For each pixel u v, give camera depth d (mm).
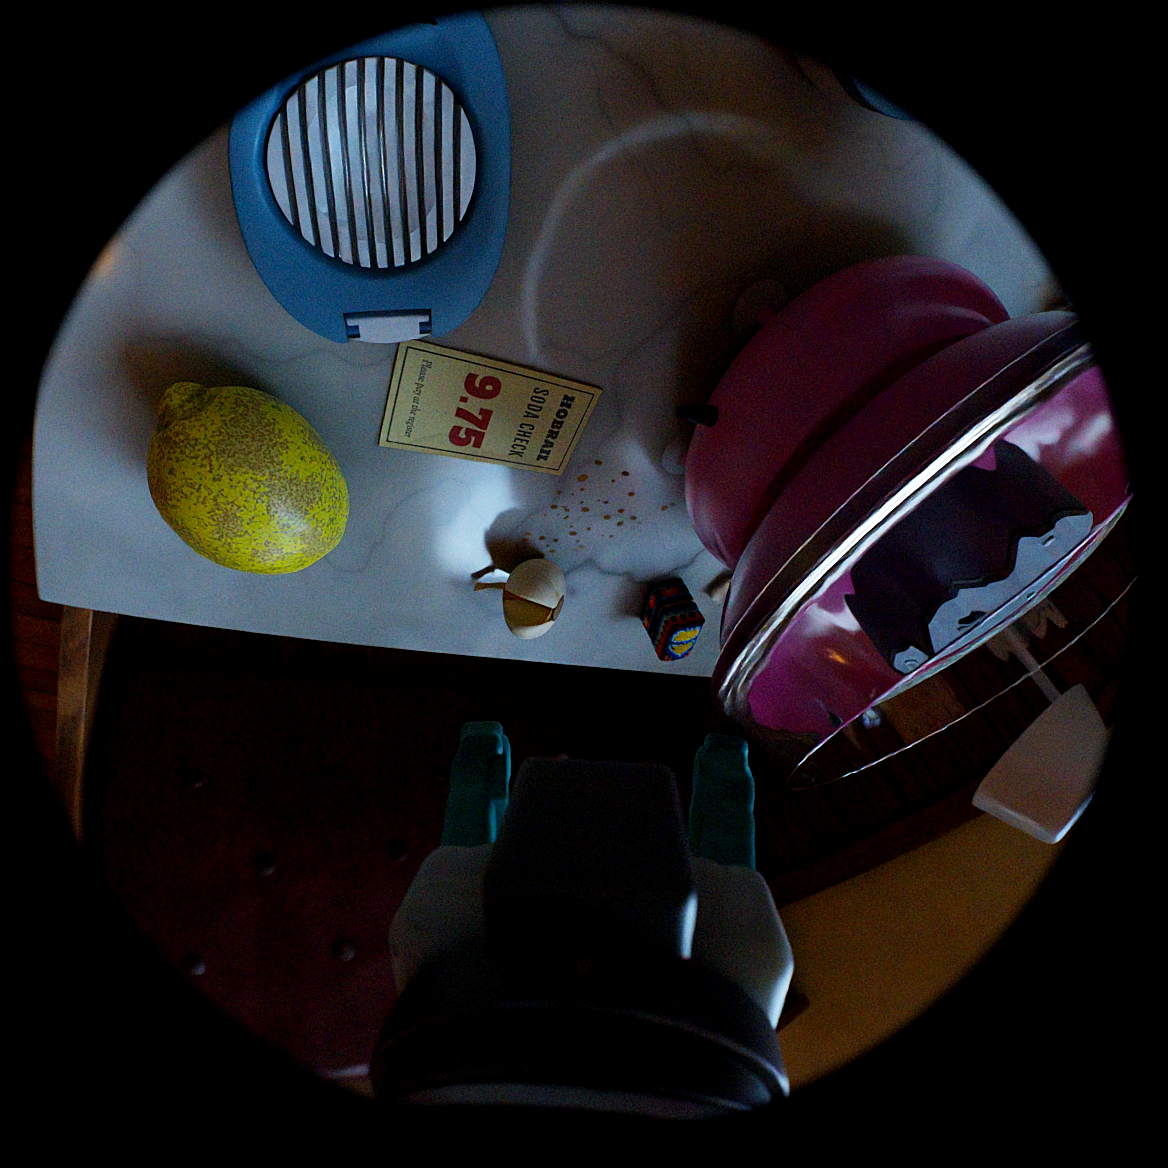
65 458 198
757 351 237
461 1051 56
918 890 754
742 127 190
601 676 1167
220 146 140
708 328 265
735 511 252
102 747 467
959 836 729
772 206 222
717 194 211
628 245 218
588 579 405
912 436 143
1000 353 135
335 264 161
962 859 715
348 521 286
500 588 355
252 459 177
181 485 170
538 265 214
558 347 247
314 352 210
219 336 191
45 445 188
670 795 88
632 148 187
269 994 407
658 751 1011
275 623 328
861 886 828
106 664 520
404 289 172
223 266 172
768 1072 57
